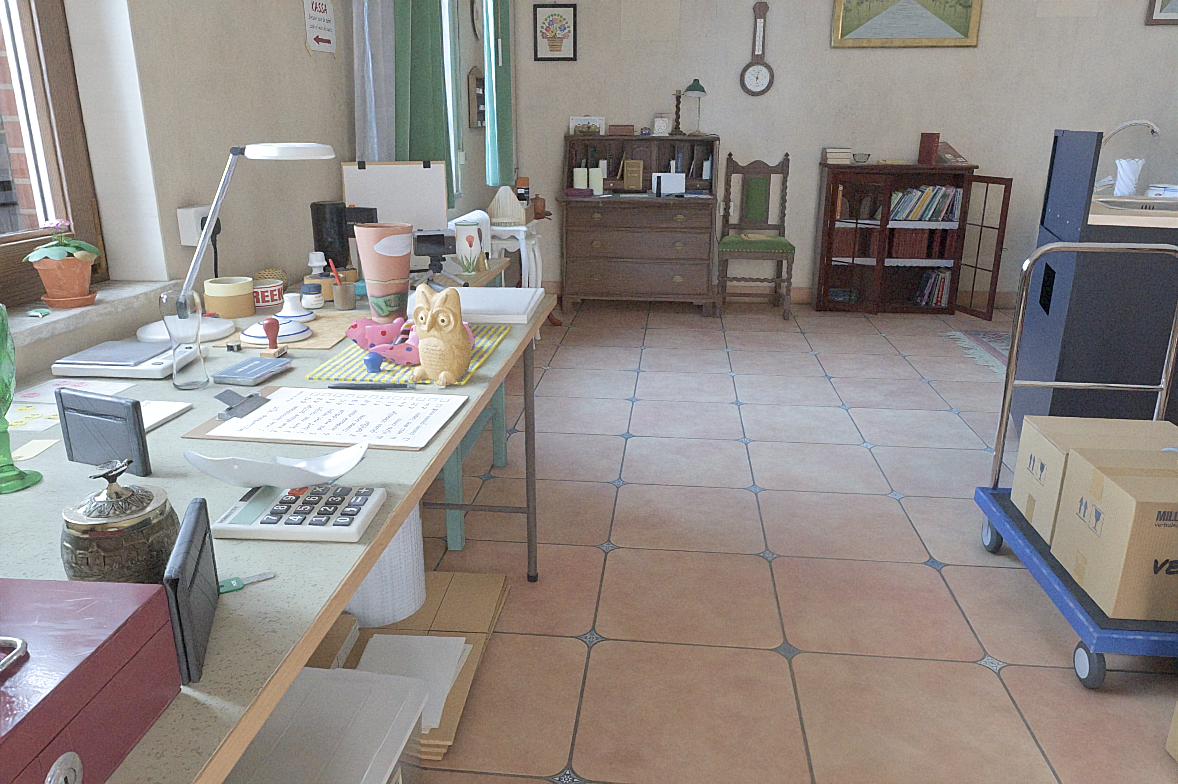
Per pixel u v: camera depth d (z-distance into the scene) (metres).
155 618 0.580
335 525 0.839
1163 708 1.740
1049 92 5.106
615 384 3.892
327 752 1.346
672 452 3.091
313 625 0.700
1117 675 1.845
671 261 5.174
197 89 1.866
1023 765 1.585
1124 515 1.711
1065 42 5.017
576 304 5.602
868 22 5.088
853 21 5.095
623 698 1.768
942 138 5.247
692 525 2.530
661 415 3.482
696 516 2.588
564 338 4.718
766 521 2.558
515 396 3.716
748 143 5.375
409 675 1.777
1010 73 5.097
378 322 1.671
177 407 1.207
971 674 1.848
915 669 1.865
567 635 1.986
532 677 1.834
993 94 5.142
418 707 1.456
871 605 2.113
